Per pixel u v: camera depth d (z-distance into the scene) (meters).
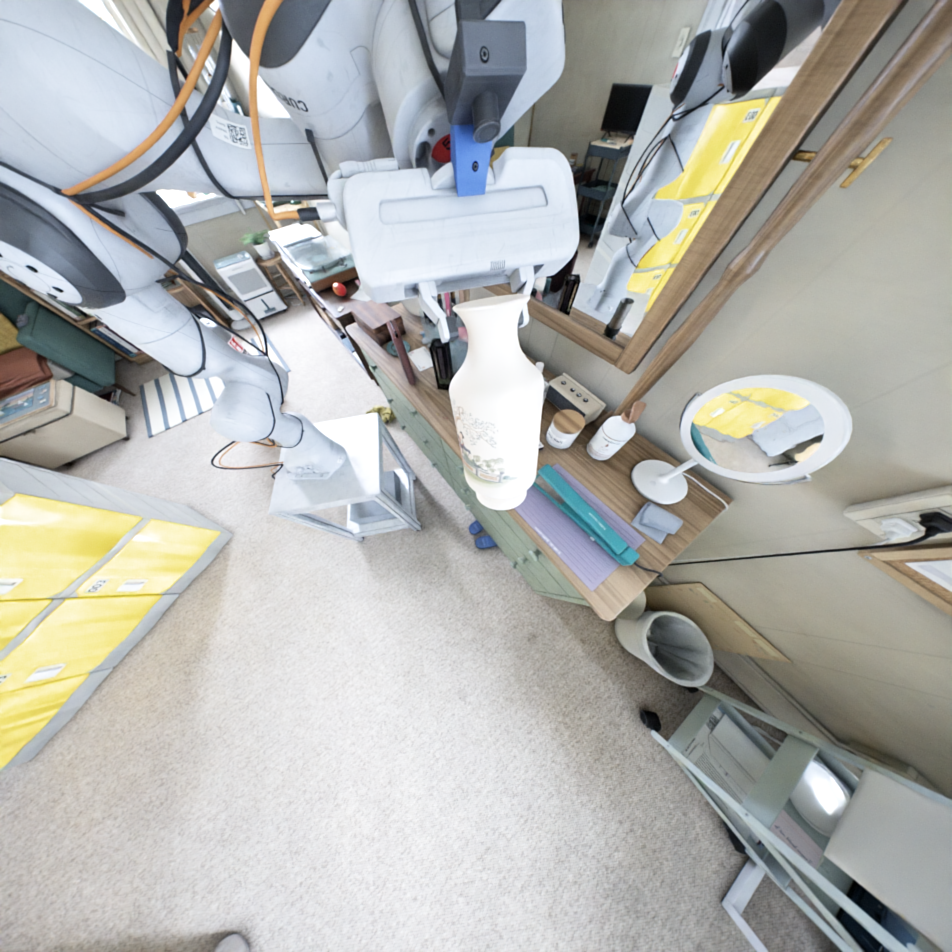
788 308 0.383
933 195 0.265
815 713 0.803
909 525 0.389
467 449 0.274
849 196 0.299
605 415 0.715
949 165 0.252
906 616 0.482
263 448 1.786
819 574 0.561
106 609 1.091
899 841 0.406
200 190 0.271
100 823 0.955
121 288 0.313
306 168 0.270
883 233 0.296
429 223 0.187
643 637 0.911
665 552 0.549
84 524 0.941
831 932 0.603
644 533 0.571
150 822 0.948
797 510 0.525
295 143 0.262
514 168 0.185
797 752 0.646
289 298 2.794
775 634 0.751
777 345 0.414
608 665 1.084
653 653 1.071
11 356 1.758
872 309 0.329
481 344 0.210
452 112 0.141
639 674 1.064
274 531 1.479
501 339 0.205
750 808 0.619
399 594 1.272
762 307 0.404
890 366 0.342
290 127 0.259
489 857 0.858
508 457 0.260
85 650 1.076
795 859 0.506
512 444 0.249
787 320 0.391
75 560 0.949
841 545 0.499
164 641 1.238
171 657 1.203
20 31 0.174
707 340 0.483
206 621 1.269
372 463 0.883
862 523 0.436
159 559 1.190
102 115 0.203
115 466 1.794
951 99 0.236
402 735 1.020
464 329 0.761
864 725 0.688
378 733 1.027
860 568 0.496
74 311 1.942
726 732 0.876
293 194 0.292
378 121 0.216
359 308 0.974
